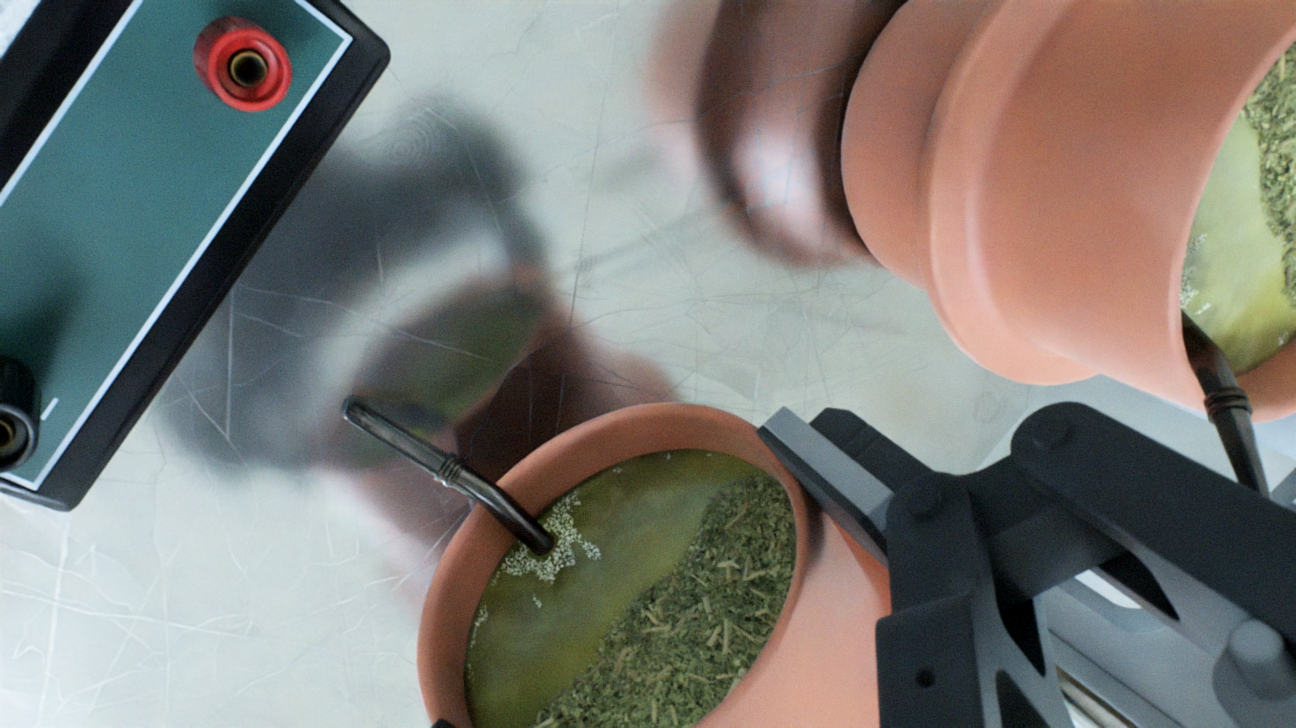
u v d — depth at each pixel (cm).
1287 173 19.2
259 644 22.6
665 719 17.5
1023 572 14.4
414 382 22.1
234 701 22.9
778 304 25.6
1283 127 18.8
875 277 26.7
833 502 16.0
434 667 19.8
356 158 19.9
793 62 23.4
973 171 20.2
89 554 20.3
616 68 21.6
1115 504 12.6
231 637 22.3
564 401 23.9
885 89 22.7
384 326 21.3
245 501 21.3
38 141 15.8
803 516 17.8
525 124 21.1
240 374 20.4
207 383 20.1
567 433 22.0
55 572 20.1
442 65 20.0
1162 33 17.7
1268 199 19.5
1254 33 16.6
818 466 16.5
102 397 17.5
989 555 14.2
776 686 16.5
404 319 21.5
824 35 23.5
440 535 23.7
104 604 20.8
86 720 21.5
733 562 19.0
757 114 23.5
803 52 23.4
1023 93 19.5
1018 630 14.5
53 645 20.6
